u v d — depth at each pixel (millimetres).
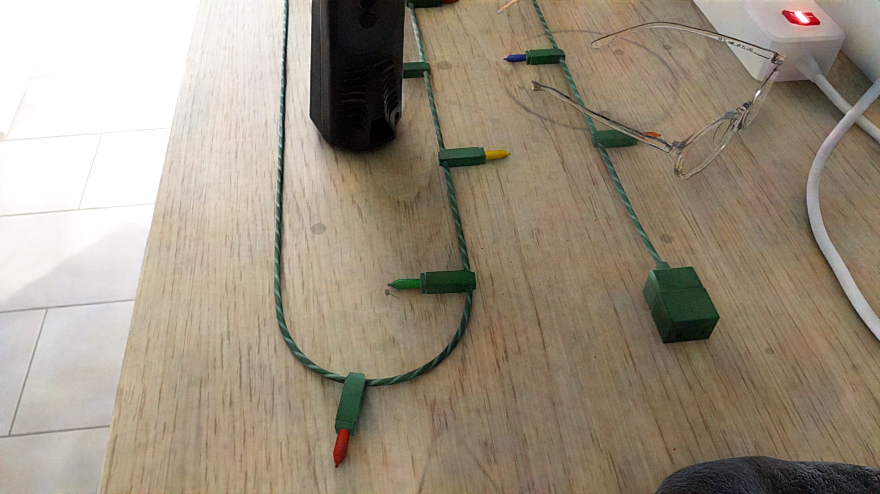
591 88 484
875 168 430
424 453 298
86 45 2175
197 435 302
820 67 486
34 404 1312
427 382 322
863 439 304
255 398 315
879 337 338
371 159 429
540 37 529
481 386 321
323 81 398
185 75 489
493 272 368
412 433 304
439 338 339
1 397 1321
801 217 399
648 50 519
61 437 1267
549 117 461
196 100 469
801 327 346
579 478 291
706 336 338
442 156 421
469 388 320
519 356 332
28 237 1608
